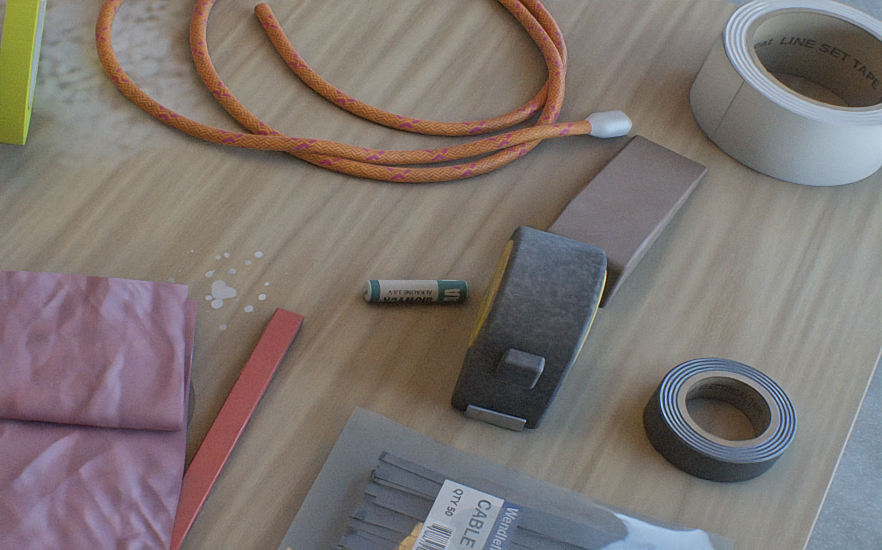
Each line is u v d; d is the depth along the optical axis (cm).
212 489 68.6
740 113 86.0
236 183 79.9
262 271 76.7
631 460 73.8
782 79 93.1
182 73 84.0
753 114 85.4
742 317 80.7
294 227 78.8
